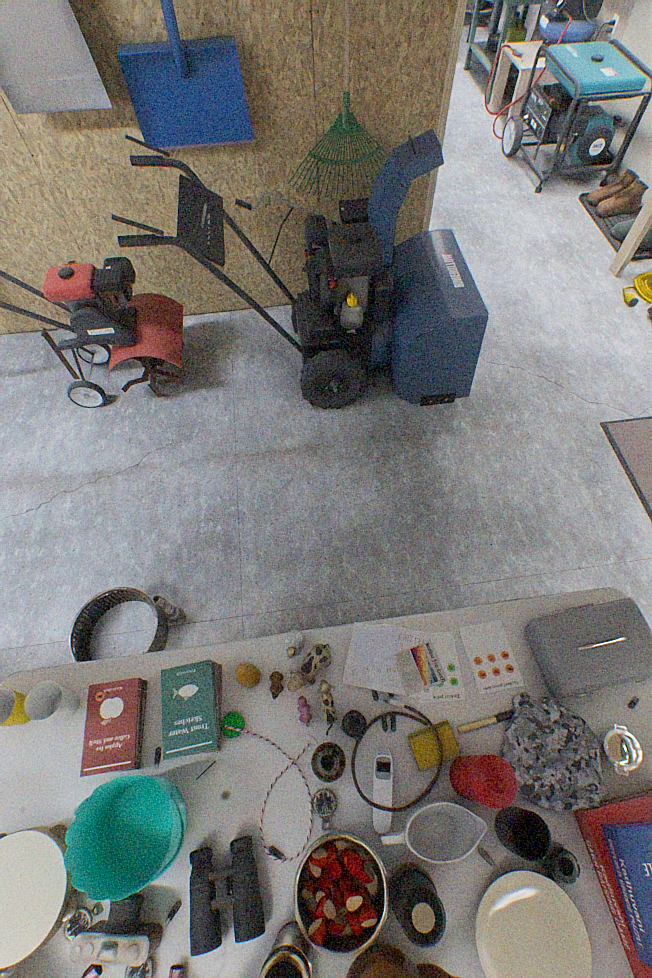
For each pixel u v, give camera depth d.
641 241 2.910
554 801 0.920
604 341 2.594
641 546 1.991
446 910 0.854
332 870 0.845
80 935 0.783
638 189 3.033
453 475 2.179
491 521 2.059
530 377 2.471
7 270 2.360
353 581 1.933
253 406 2.401
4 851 0.867
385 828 0.898
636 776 0.952
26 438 2.321
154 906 0.862
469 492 2.133
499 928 0.826
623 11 3.171
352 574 1.948
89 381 2.295
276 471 2.204
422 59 1.859
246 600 1.900
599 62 2.919
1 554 2.015
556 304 2.749
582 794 0.921
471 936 0.836
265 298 2.707
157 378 2.506
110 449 2.280
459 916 0.849
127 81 1.712
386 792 0.915
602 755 0.966
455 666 1.060
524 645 1.082
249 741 0.993
